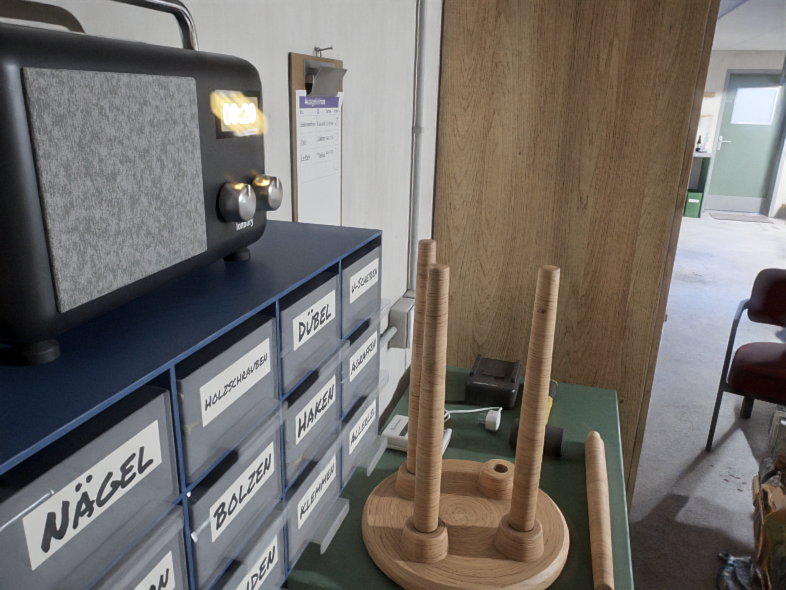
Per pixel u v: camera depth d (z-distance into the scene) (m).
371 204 1.094
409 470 0.993
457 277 1.596
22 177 0.262
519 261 1.535
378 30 1.024
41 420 0.250
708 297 5.226
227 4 0.603
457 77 1.451
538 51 1.382
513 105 1.432
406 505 0.971
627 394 1.553
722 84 8.765
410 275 1.390
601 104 1.376
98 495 0.266
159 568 0.316
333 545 0.924
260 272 0.463
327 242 0.562
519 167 1.469
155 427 0.299
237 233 0.448
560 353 1.574
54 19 0.415
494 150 1.474
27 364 0.298
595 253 1.475
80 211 0.291
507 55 1.404
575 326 1.541
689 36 1.288
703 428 3.113
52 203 0.274
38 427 0.244
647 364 1.516
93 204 0.299
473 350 1.643
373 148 1.069
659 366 3.831
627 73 1.342
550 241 1.498
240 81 0.431
